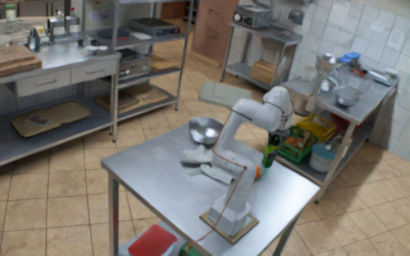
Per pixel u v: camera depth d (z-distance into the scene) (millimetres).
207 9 5090
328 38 3965
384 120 3790
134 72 3057
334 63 2247
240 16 4195
